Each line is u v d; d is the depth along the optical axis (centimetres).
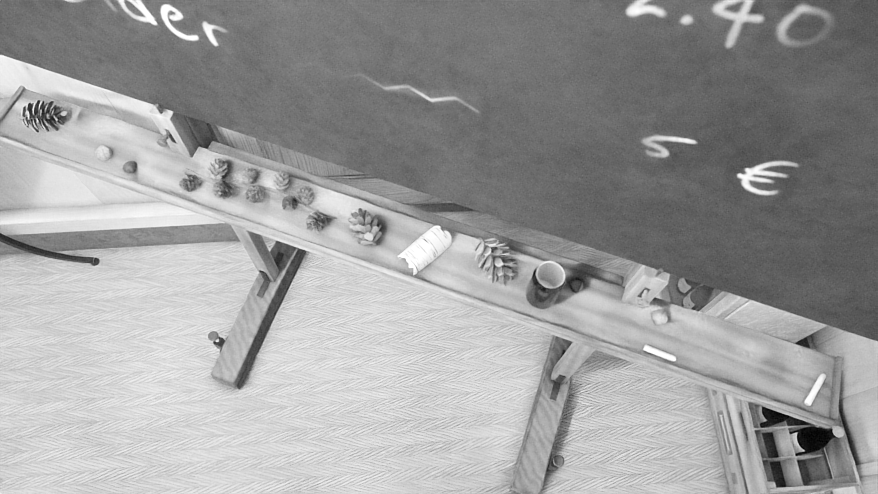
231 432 220.8
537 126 99.6
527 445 212.6
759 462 200.0
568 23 79.9
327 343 234.8
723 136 88.1
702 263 118.4
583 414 228.4
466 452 221.5
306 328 236.7
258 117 126.0
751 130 85.4
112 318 235.1
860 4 65.3
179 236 242.1
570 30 80.8
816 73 74.2
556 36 82.4
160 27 110.3
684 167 96.5
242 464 216.8
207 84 121.6
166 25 109.2
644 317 139.0
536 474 209.7
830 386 134.6
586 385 232.7
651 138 93.3
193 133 147.3
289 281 239.5
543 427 214.5
